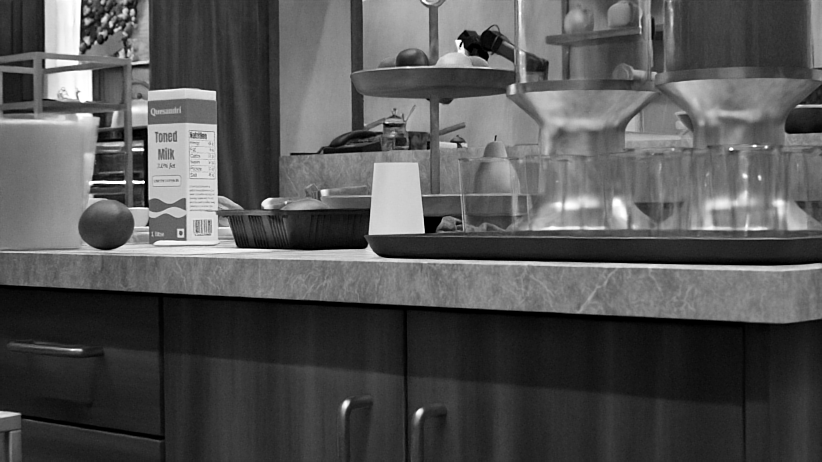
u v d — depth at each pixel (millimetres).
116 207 1808
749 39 1766
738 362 1207
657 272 1219
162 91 2142
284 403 1566
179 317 1678
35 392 1870
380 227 1731
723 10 1772
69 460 1824
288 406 1562
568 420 1322
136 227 2856
